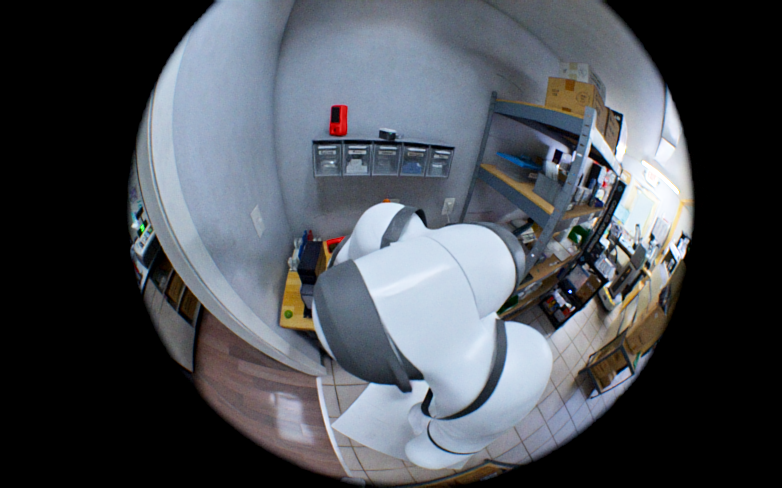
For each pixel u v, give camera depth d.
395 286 0.103
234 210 0.364
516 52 0.668
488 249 0.139
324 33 0.447
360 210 0.971
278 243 0.707
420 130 0.829
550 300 1.480
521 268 0.147
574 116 0.395
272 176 0.658
